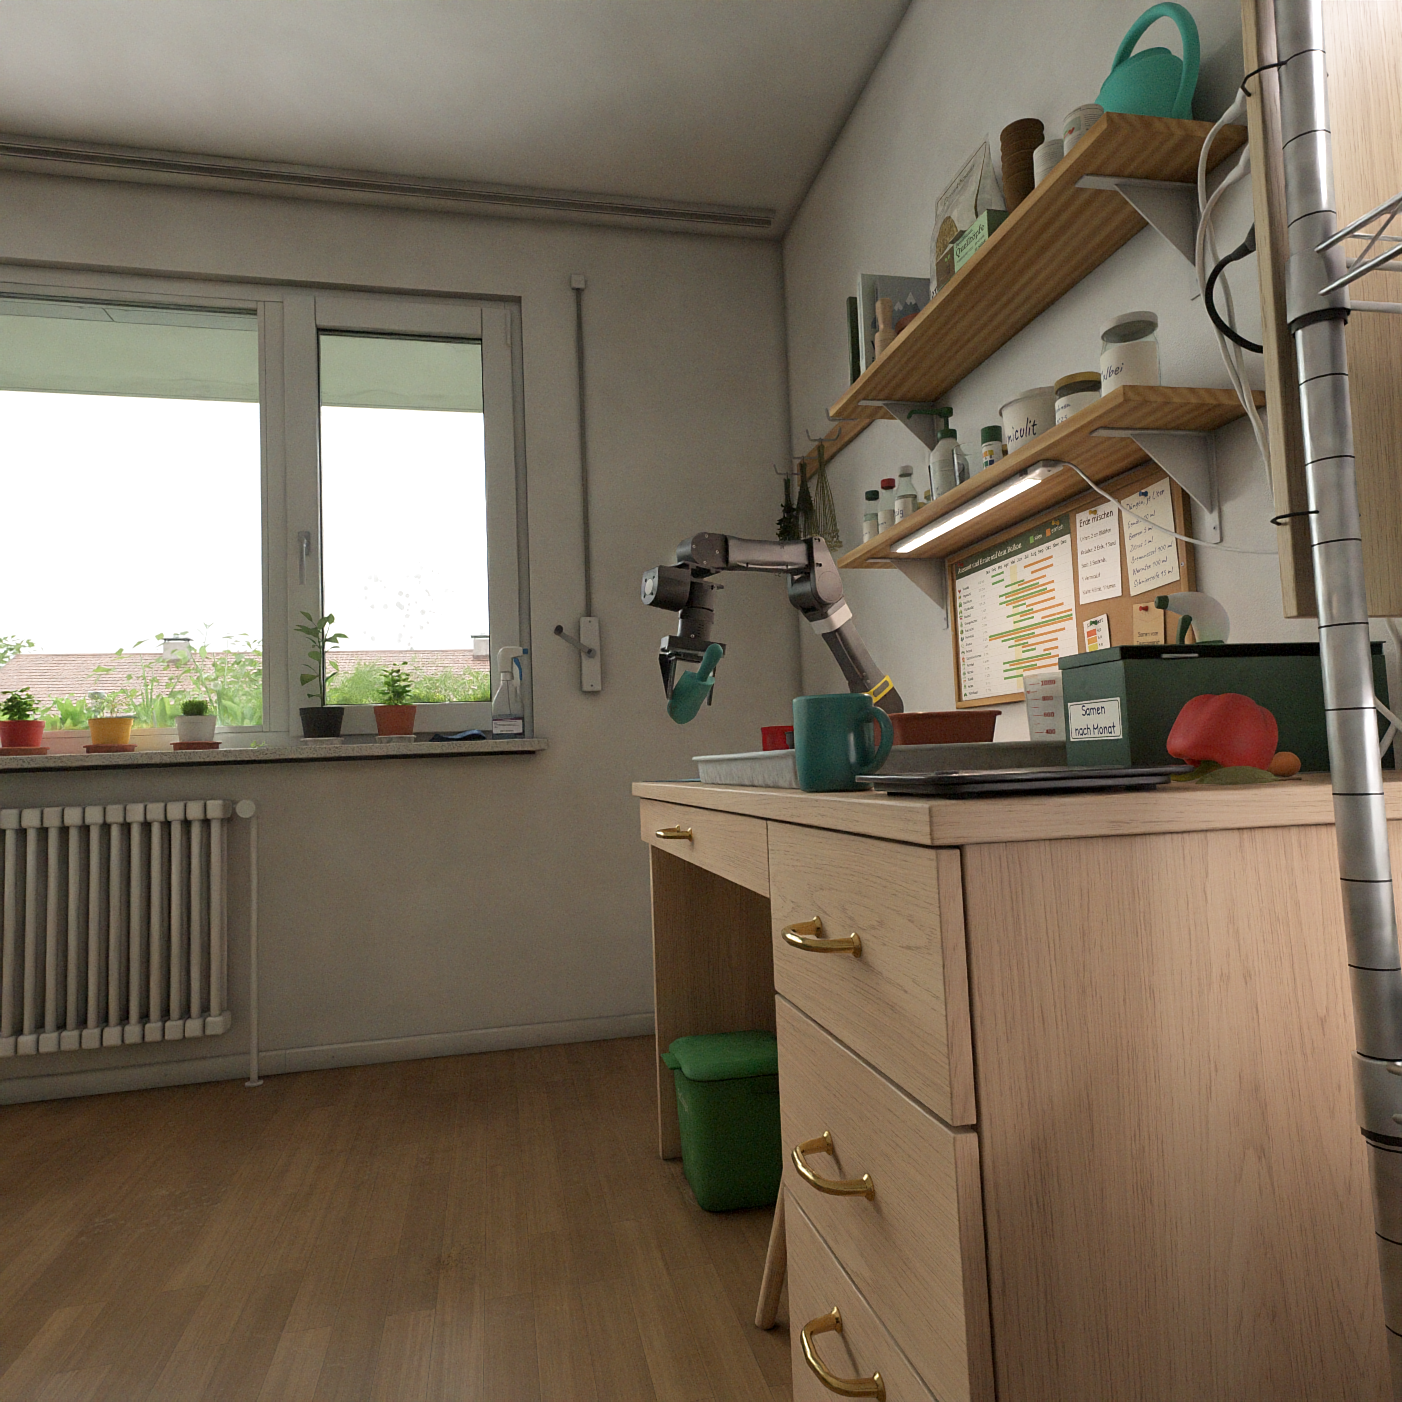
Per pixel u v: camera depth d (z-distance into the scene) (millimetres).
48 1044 2391
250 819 2566
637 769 2878
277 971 2627
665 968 1958
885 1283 767
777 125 2554
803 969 948
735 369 3042
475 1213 1731
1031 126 1416
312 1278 1537
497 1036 2724
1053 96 1643
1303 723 973
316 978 2646
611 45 2254
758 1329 1347
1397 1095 551
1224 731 823
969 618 1936
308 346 2788
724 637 2967
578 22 2183
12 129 2484
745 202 2893
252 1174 1950
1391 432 627
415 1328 1386
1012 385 1781
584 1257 1561
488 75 2335
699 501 2984
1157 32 1395
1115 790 749
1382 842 564
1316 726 976
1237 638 1264
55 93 2361
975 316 1682
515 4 2127
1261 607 1225
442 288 2864
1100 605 1526
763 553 1686
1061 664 1032
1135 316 1237
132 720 2536
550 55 2278
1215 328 782
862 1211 811
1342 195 633
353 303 2825
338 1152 2040
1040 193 1331
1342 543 576
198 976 2479
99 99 2383
